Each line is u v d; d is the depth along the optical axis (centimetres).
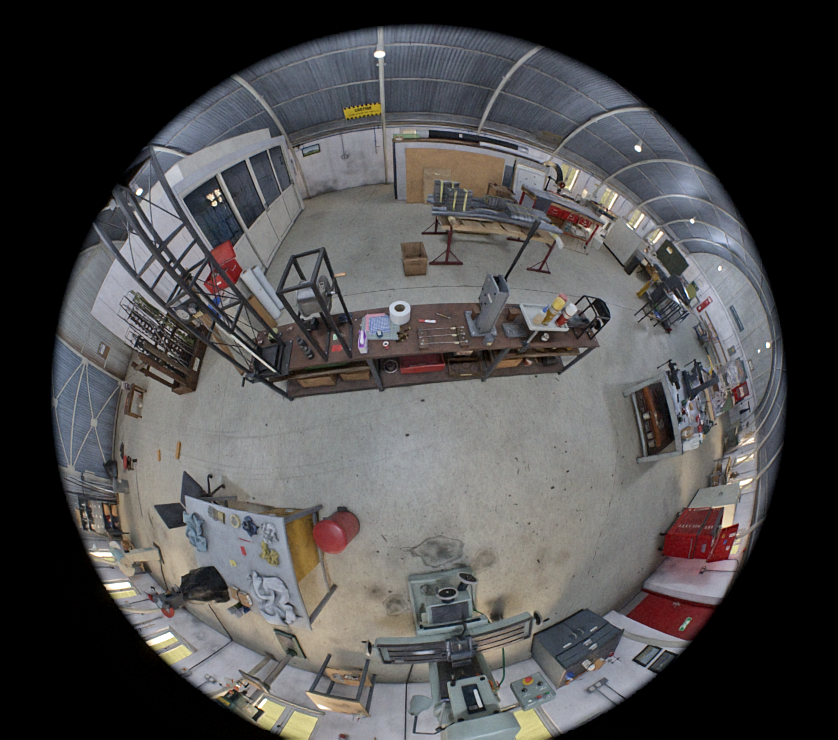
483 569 159.0
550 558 158.7
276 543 99.5
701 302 339.8
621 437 203.3
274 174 206.5
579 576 145.0
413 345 150.2
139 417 175.2
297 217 361.1
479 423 208.2
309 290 93.2
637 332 271.6
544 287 280.5
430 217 339.5
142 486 136.4
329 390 201.3
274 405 208.0
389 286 264.8
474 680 33.9
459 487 187.8
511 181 312.6
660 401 197.7
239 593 73.6
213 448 185.5
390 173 398.0
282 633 105.7
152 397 199.4
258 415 203.3
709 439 192.0
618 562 142.3
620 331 265.6
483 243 311.2
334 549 127.2
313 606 134.4
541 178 282.5
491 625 80.6
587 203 400.2
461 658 58.2
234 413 202.3
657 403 192.9
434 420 208.3
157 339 145.8
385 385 204.4
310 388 201.5
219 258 144.0
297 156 264.6
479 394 218.1
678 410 128.3
